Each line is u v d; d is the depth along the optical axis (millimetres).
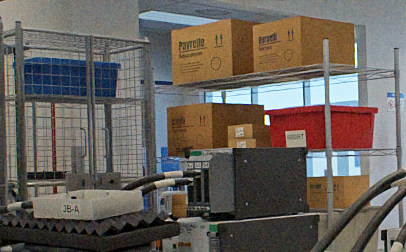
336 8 7235
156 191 4548
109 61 4140
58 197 1830
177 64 4480
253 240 2058
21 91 3792
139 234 1668
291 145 3882
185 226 2058
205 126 4310
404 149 7914
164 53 12246
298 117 3838
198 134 4354
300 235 2182
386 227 7685
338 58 4012
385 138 7702
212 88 4682
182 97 12473
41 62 3870
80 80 4111
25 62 3812
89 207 1682
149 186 1976
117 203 1735
